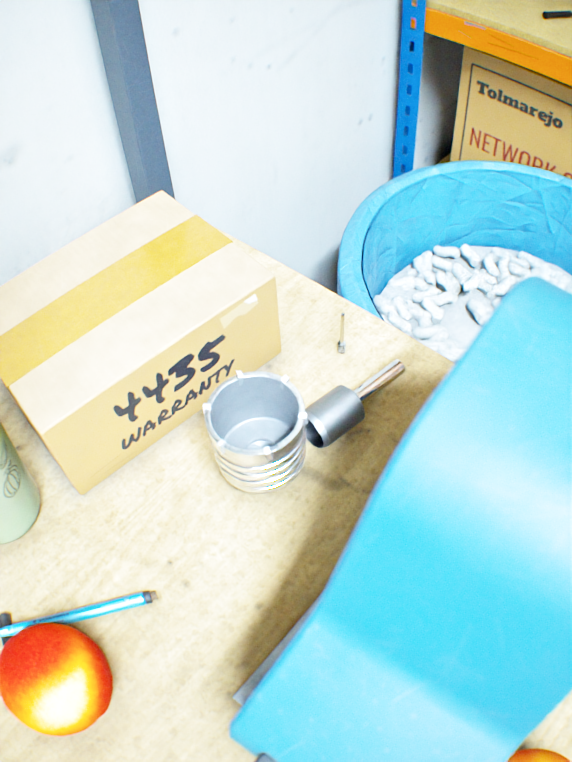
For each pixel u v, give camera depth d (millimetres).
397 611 256
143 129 563
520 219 850
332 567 430
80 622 410
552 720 352
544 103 823
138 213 524
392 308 811
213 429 418
